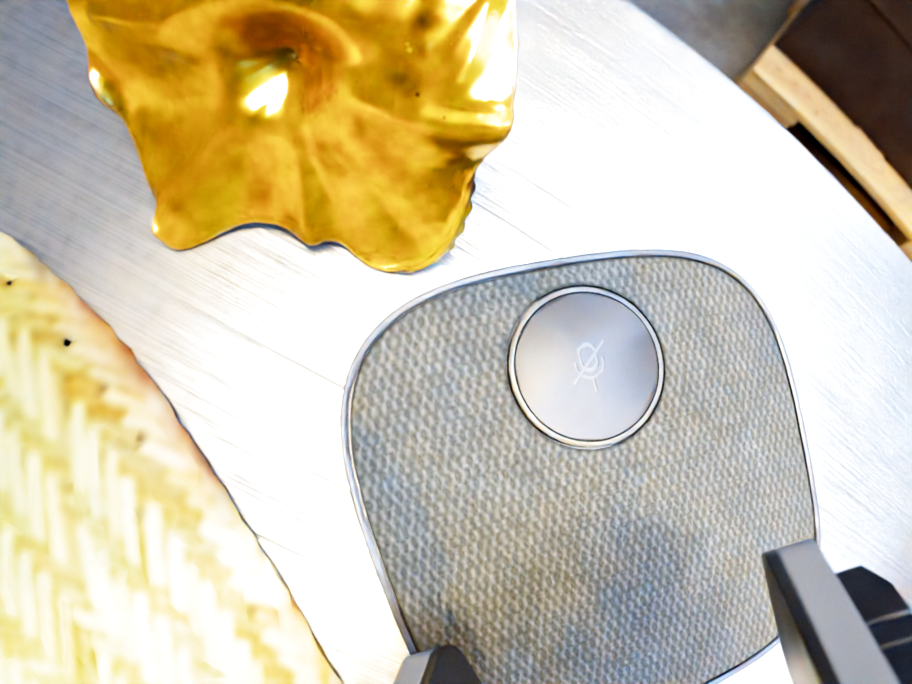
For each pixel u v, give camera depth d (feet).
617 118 0.375
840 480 0.540
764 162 0.445
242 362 0.286
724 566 0.414
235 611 0.290
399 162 0.250
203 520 0.276
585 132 0.366
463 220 0.295
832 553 0.549
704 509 0.398
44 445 0.198
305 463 0.319
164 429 0.257
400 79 0.202
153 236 0.236
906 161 3.163
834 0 2.198
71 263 0.209
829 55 2.600
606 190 0.384
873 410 0.550
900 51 2.350
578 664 0.369
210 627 0.277
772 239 0.462
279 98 0.208
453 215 0.296
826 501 0.535
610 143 0.377
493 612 0.337
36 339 0.194
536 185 0.358
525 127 0.344
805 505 0.443
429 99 0.213
